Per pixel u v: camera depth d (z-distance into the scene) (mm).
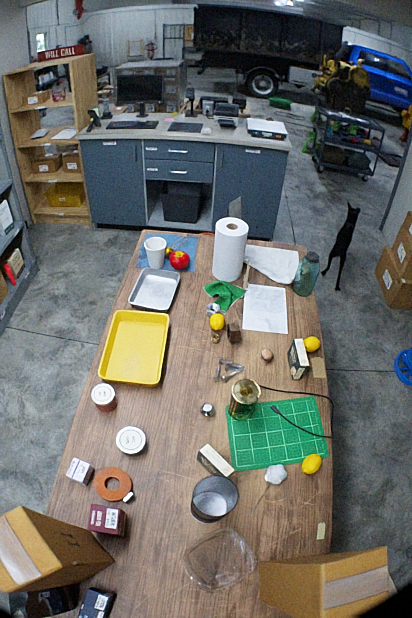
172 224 3045
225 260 1316
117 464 849
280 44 6335
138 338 1176
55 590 457
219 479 680
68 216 3209
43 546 338
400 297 2388
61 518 709
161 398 1014
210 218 3125
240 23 6131
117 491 768
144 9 10185
